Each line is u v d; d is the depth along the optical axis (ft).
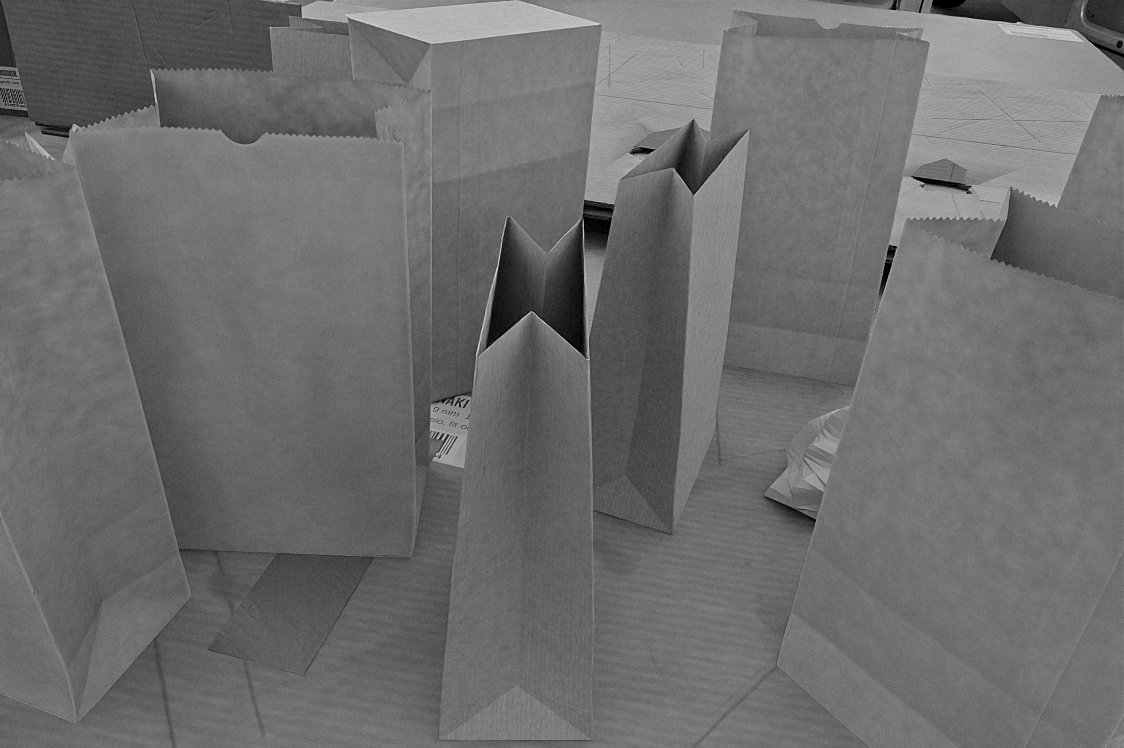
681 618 1.773
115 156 1.347
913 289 1.233
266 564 1.824
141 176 1.377
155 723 1.510
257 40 2.998
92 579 1.506
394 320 1.537
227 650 1.641
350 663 1.637
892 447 1.334
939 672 1.395
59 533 1.383
